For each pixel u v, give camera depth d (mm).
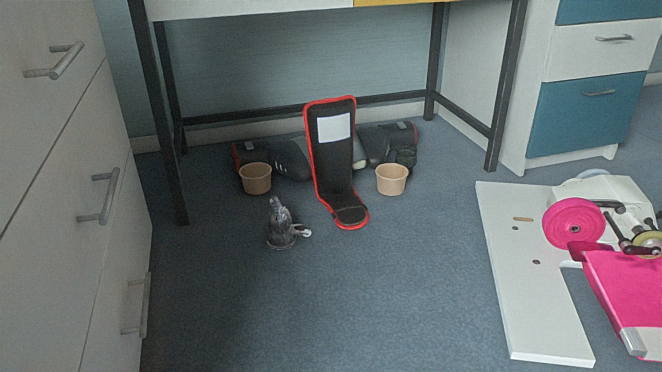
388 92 2037
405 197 1515
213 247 1296
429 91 2001
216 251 1280
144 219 1165
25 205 490
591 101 1521
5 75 490
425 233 1341
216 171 1689
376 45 1911
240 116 1810
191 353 975
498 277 1135
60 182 607
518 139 1595
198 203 1499
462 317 1055
